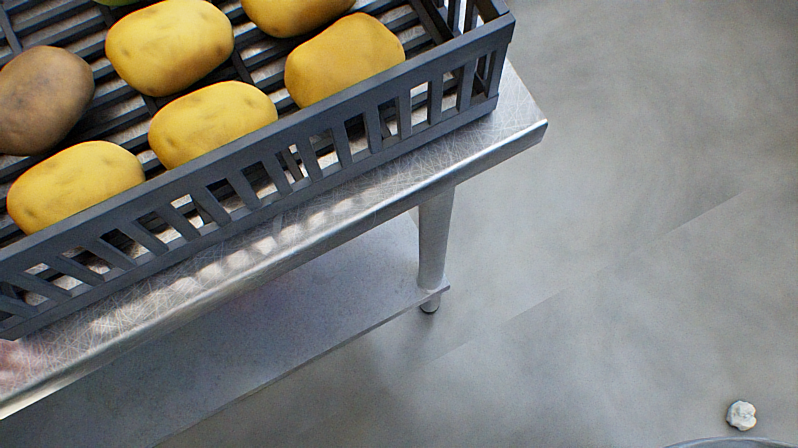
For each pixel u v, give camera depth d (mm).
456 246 1435
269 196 484
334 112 409
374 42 483
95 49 534
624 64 1536
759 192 1468
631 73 1531
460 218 1449
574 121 1503
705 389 1371
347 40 478
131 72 485
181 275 501
